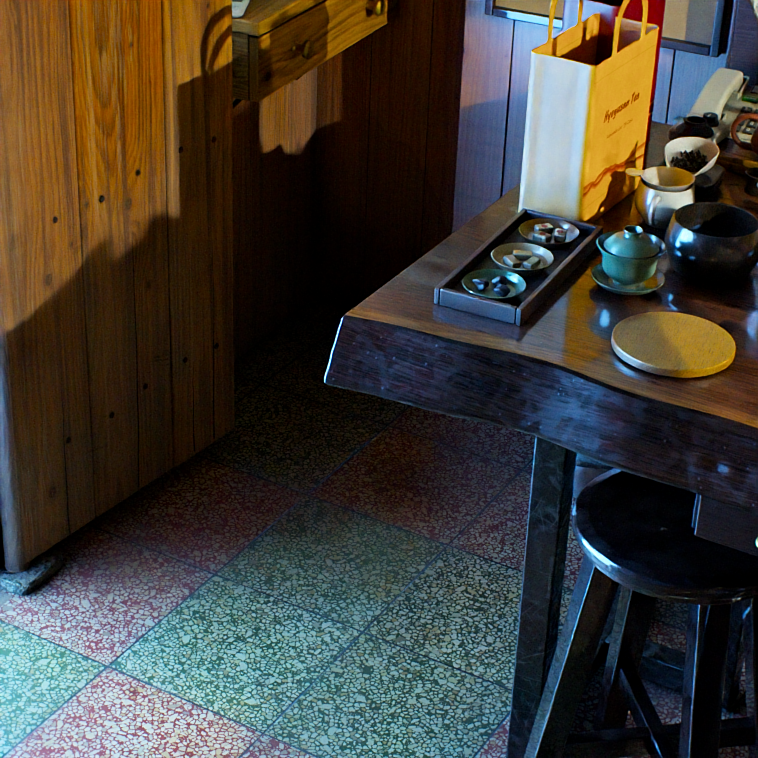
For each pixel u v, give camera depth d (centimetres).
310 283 398.1
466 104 346.7
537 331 227.9
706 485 210.0
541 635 252.9
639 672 285.9
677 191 253.8
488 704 280.6
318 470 338.3
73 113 277.6
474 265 241.6
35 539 302.6
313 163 384.2
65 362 294.7
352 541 318.2
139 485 323.7
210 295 323.8
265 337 383.9
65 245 285.6
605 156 254.9
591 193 254.3
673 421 212.5
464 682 285.1
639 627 257.7
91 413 305.4
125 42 282.8
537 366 221.3
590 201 254.9
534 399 221.1
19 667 284.1
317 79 375.9
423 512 327.2
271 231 374.0
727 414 211.4
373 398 362.8
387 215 383.0
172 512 324.1
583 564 235.6
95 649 288.8
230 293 329.0
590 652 239.0
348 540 318.4
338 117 377.7
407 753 269.9
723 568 223.7
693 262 239.7
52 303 287.3
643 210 255.5
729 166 276.4
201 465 338.3
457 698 281.5
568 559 315.9
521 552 317.2
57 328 290.3
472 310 231.2
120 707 276.6
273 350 379.0
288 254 384.2
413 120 369.8
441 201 375.4
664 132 290.3
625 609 255.8
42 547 305.0
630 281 236.2
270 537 318.3
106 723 273.2
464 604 303.2
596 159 252.2
